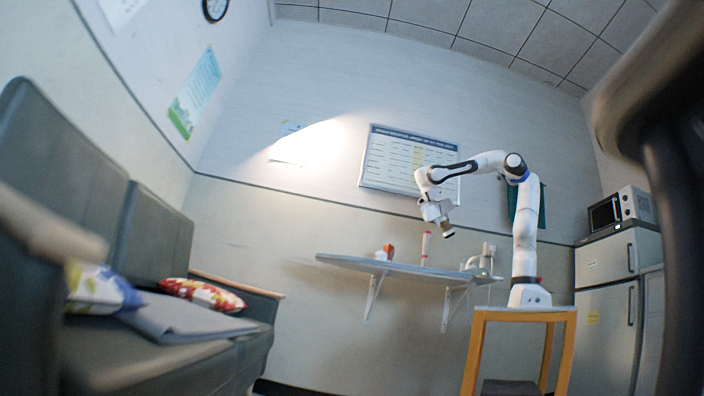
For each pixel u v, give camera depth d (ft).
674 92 0.258
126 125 3.136
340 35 7.336
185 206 5.153
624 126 0.390
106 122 2.723
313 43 7.125
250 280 4.754
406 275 4.278
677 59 0.213
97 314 1.233
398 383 4.229
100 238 2.143
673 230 0.272
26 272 0.389
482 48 7.114
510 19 5.928
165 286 3.158
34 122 1.206
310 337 4.466
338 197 5.488
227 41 5.335
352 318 4.651
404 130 6.143
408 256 5.148
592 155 6.620
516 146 6.362
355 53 7.068
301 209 5.339
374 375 4.271
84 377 0.551
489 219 5.552
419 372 4.323
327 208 5.387
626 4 3.808
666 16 0.199
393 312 4.736
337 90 6.504
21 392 0.245
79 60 1.969
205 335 1.876
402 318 4.703
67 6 1.480
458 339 4.587
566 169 6.281
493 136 6.398
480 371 4.340
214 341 1.912
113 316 1.375
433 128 6.302
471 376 2.590
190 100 4.657
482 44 6.968
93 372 0.608
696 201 0.236
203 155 5.609
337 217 5.335
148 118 3.599
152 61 3.293
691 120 0.248
